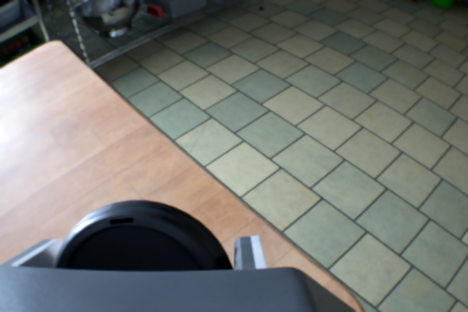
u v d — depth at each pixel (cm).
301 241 124.8
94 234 11.5
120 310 6.0
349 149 151.3
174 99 178.8
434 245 118.6
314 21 224.8
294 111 168.3
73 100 44.3
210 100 176.5
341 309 7.1
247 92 179.0
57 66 50.4
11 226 31.9
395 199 133.2
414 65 190.1
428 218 126.3
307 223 129.4
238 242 13.2
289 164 147.8
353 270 115.8
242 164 149.2
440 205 129.5
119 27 190.0
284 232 127.6
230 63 196.4
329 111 167.2
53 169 36.6
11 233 31.3
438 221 125.0
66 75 48.5
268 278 7.1
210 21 230.8
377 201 133.3
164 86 186.4
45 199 34.0
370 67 189.6
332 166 145.9
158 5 208.7
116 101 43.4
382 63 191.6
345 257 119.3
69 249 11.4
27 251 11.9
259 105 172.2
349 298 26.2
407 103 168.9
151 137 38.9
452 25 223.7
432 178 138.3
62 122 41.6
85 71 48.6
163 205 13.2
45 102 44.7
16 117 43.2
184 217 12.9
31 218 32.5
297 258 28.9
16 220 32.4
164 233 11.7
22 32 169.3
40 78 48.8
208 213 32.2
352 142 153.8
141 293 6.6
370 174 142.0
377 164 145.1
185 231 11.9
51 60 51.9
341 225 127.8
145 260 11.8
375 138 154.6
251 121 165.4
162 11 200.0
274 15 232.1
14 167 37.2
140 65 201.9
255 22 226.5
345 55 197.3
